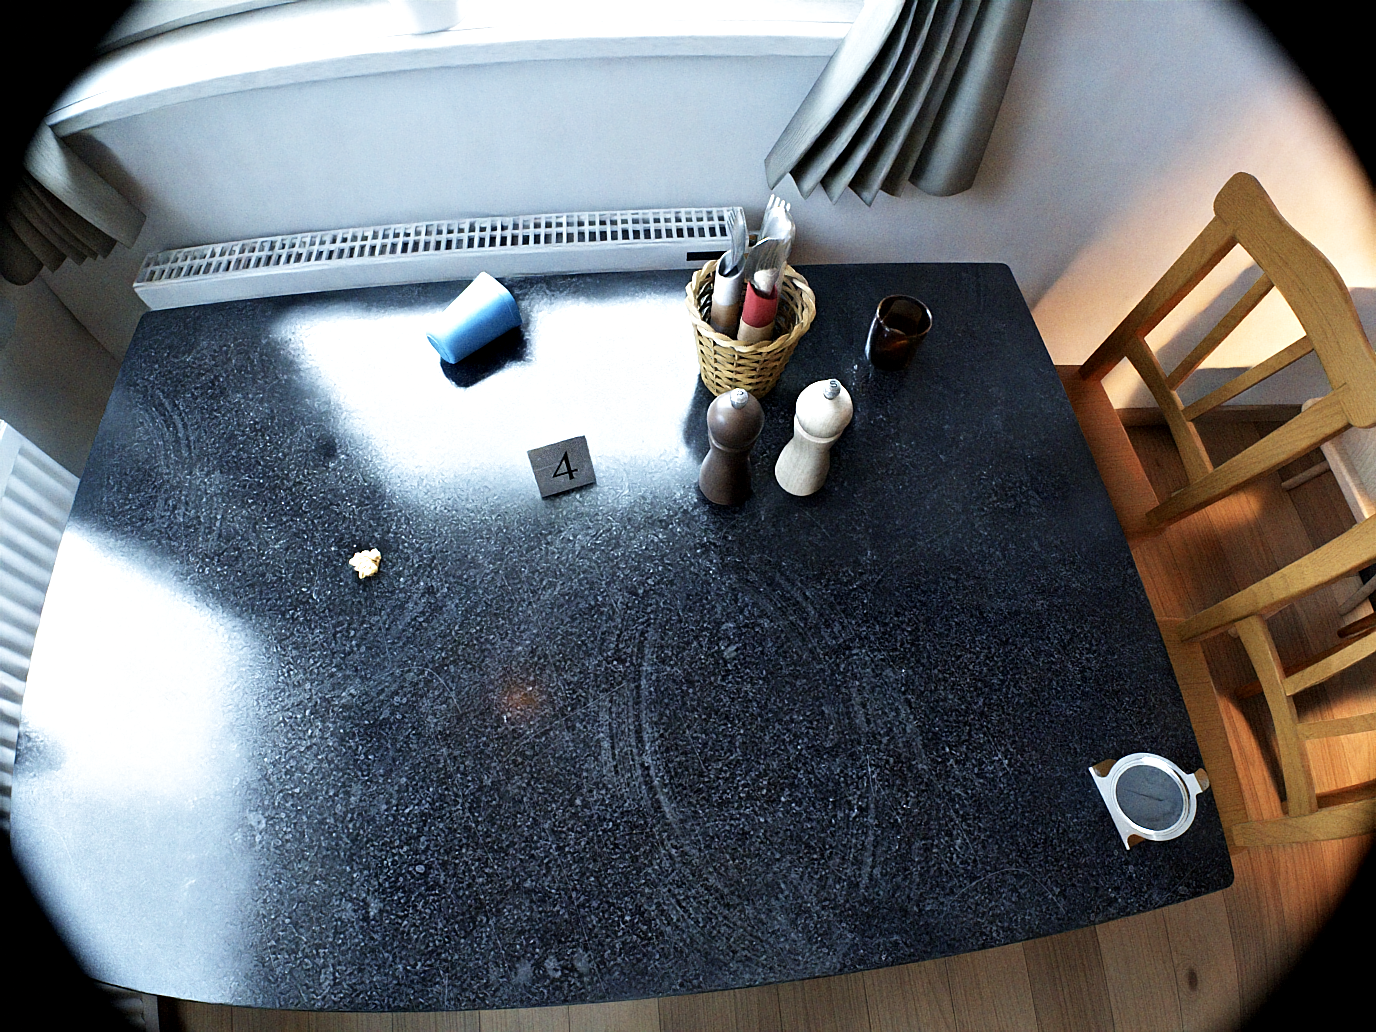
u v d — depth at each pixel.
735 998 1.106
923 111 0.810
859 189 0.915
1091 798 0.579
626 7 0.760
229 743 0.571
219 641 0.614
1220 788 0.859
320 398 0.747
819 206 1.025
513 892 0.531
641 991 0.502
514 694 0.606
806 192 0.889
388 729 0.586
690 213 0.973
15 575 0.785
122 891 0.504
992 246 1.125
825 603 0.658
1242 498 1.621
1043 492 0.726
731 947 0.519
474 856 0.542
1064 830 0.566
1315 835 0.703
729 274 0.655
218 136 0.797
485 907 0.525
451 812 0.557
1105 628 0.656
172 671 0.598
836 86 0.763
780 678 0.622
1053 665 0.636
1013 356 0.815
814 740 0.598
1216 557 1.539
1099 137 0.929
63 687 0.581
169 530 0.664
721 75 0.821
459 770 0.574
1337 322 0.737
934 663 0.634
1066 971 1.130
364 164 0.875
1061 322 1.323
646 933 0.522
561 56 0.742
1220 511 1.600
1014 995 1.112
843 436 0.749
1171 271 0.984
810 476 0.679
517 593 0.650
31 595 0.809
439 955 0.506
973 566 0.682
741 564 0.673
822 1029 1.086
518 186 0.942
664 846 0.553
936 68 0.734
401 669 0.612
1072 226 1.090
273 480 0.696
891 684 0.623
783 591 0.662
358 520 0.679
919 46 0.703
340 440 0.722
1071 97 0.868
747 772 0.583
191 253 0.909
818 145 0.861
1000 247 1.128
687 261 0.971
